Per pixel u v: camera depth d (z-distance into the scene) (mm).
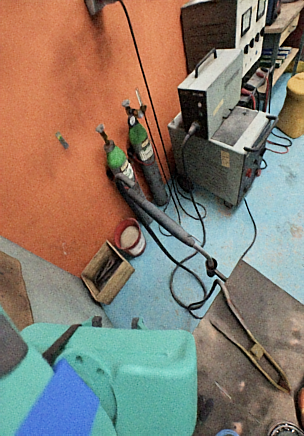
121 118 1158
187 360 120
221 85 883
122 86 1058
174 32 1129
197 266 1338
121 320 1346
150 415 105
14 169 838
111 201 1425
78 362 123
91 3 710
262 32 1109
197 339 423
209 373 379
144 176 1575
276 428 282
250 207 1396
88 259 1517
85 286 1496
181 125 1229
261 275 436
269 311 393
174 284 1337
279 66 1623
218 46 1049
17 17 606
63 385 74
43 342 153
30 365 78
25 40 655
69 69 819
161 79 1237
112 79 995
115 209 1496
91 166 1160
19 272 692
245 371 357
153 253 1528
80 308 1117
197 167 1356
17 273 677
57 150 957
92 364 120
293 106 1387
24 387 68
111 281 1320
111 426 79
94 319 220
